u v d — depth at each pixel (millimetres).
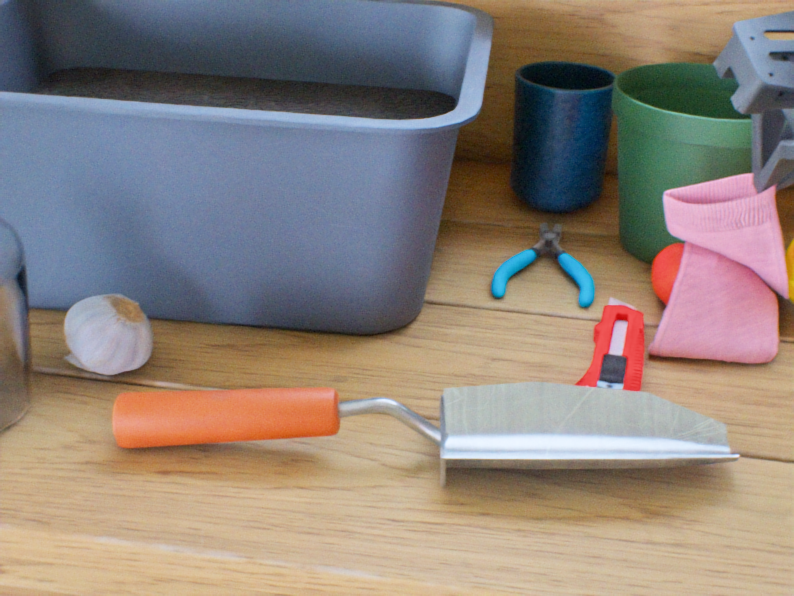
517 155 922
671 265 774
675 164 807
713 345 730
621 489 616
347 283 723
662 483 623
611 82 915
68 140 687
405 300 741
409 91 917
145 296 745
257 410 612
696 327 735
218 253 721
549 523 589
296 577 557
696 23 953
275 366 713
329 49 923
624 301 807
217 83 912
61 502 589
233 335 745
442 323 769
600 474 628
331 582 555
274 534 573
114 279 740
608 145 924
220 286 734
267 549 563
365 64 924
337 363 719
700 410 688
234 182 691
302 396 614
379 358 726
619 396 650
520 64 989
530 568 558
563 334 762
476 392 653
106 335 667
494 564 560
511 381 708
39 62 910
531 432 644
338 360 722
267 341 740
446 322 771
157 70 942
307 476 616
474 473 624
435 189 700
